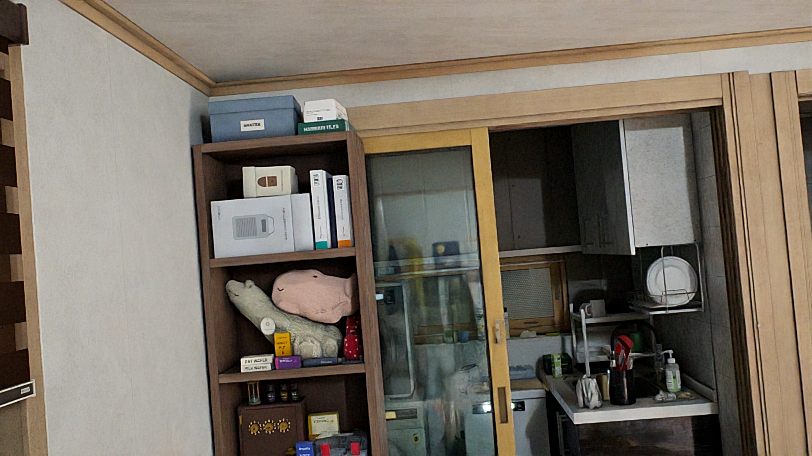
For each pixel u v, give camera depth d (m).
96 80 2.080
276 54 2.729
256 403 2.928
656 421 3.374
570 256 4.770
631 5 2.498
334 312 2.852
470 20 2.515
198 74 2.867
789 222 2.961
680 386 3.648
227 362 2.892
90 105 2.031
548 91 3.029
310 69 2.982
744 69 3.006
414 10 2.363
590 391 3.429
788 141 2.970
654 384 3.868
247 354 3.045
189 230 2.732
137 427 2.154
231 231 2.797
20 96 1.662
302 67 2.941
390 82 3.069
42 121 1.777
